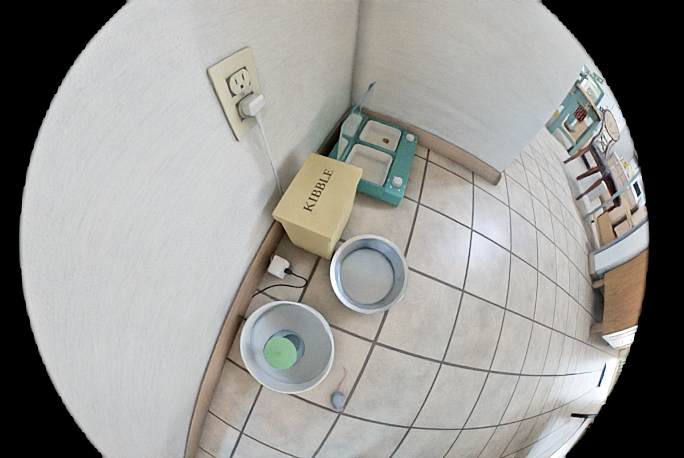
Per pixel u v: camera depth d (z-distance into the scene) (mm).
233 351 386
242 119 206
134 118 76
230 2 66
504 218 531
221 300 331
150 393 143
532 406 266
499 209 543
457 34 220
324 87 367
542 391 281
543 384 294
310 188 336
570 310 391
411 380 371
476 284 452
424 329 415
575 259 480
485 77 288
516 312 418
